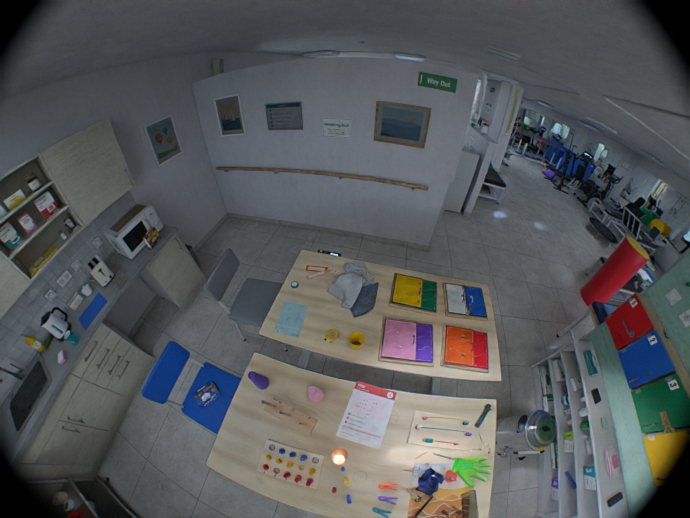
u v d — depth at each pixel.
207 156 2.489
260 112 1.971
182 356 1.051
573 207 4.081
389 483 0.628
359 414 0.881
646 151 1.852
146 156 1.602
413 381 1.613
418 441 0.751
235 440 0.746
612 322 0.811
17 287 0.461
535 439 0.748
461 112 1.521
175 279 1.804
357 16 1.160
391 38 1.906
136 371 1.301
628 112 0.870
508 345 1.752
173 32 0.802
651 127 0.751
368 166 2.168
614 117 1.356
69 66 0.449
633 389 0.480
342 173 2.238
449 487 0.575
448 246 2.795
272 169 2.377
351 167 2.225
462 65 2.985
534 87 2.543
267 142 2.222
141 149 1.515
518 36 0.779
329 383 0.995
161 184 1.901
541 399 1.227
